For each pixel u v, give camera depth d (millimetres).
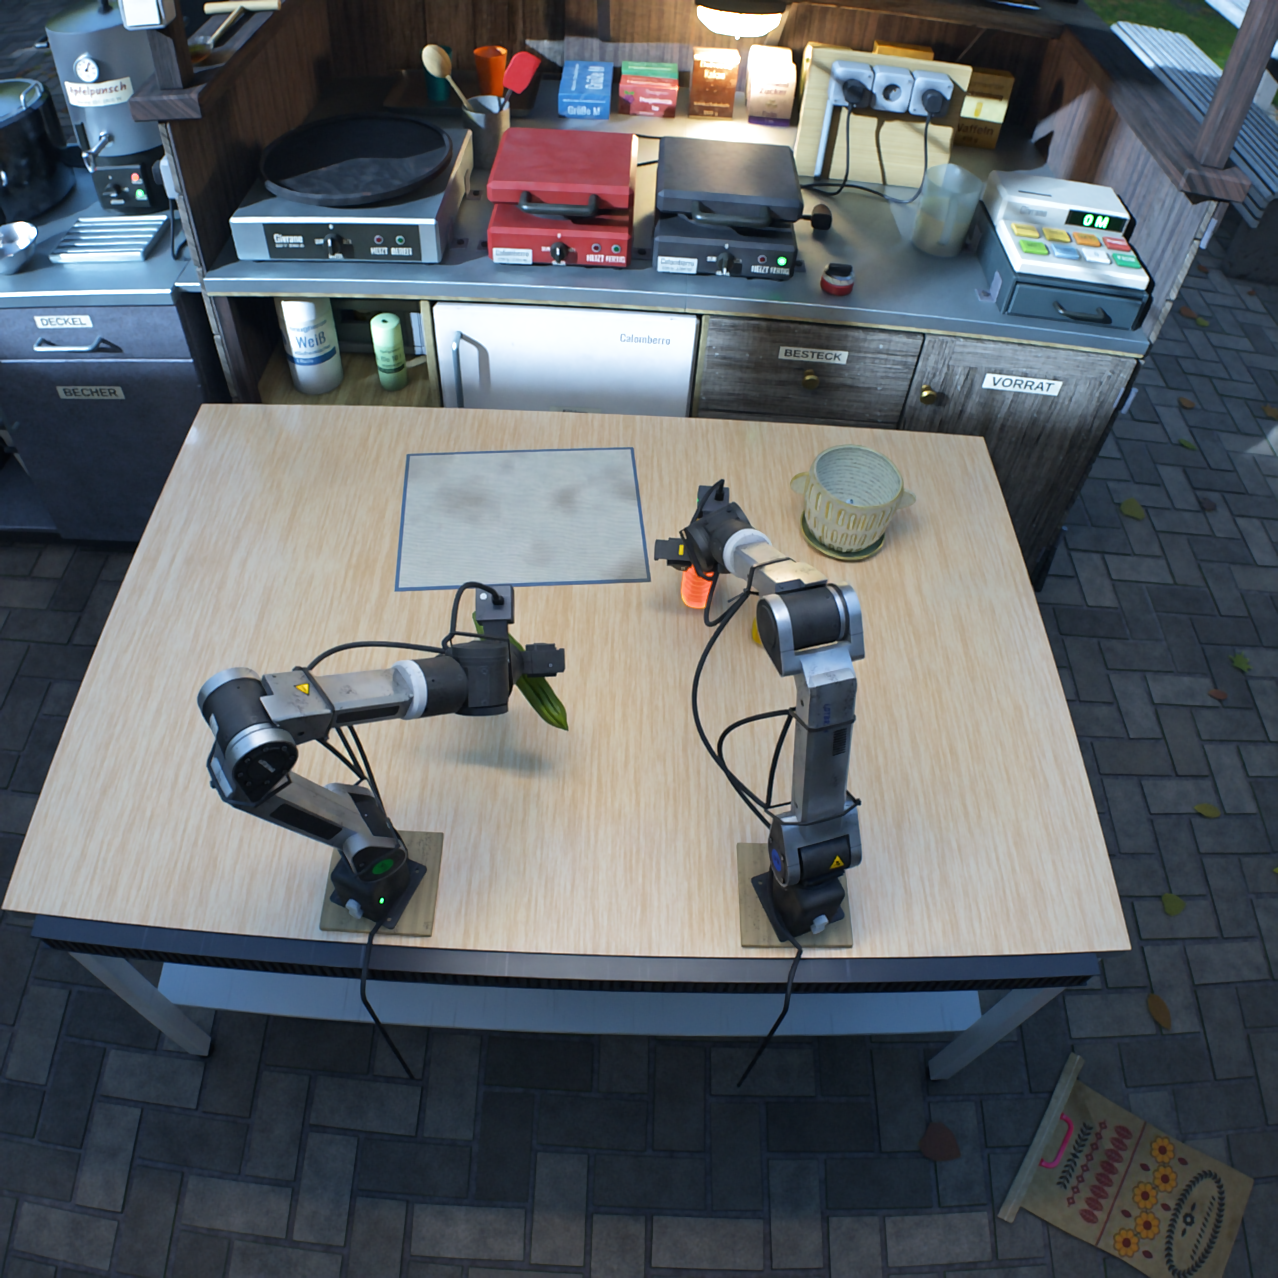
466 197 1929
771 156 1774
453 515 1584
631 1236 1577
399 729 1332
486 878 1206
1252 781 2223
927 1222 1606
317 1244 1532
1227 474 2940
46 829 1197
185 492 1591
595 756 1325
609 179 1676
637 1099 1734
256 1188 1578
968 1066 1791
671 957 1162
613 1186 1631
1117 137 1877
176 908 1149
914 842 1268
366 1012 1579
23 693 2186
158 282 1784
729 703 1390
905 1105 1739
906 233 1950
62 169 1939
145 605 1438
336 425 1711
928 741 1367
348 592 1476
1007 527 1645
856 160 2042
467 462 1663
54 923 1123
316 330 1926
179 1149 1605
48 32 1633
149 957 1141
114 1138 1600
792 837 1068
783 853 1077
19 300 1769
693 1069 1770
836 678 968
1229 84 1394
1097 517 2768
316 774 1281
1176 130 1600
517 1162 1649
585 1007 1611
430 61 1829
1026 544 2220
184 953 1117
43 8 5327
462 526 1570
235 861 1195
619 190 1662
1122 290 1725
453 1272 1521
